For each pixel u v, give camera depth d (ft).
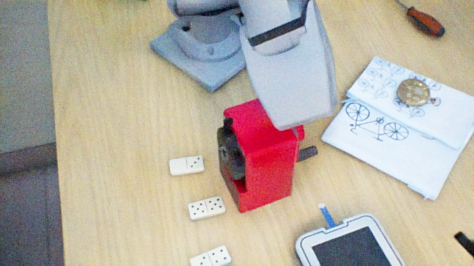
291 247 2.275
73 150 2.597
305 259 2.149
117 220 2.363
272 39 1.801
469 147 2.581
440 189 2.405
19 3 4.024
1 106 4.746
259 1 1.759
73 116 2.727
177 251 2.270
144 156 2.571
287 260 2.239
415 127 2.607
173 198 2.428
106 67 2.936
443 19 3.144
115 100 2.790
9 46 4.291
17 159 5.304
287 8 1.760
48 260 4.876
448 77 2.862
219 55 2.859
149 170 2.522
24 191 5.326
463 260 2.230
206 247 2.279
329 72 1.779
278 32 1.775
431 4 3.228
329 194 2.431
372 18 3.157
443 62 2.930
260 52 1.827
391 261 2.139
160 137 2.639
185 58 2.900
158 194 2.441
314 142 2.610
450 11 3.187
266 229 2.328
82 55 2.996
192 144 2.611
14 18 4.109
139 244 2.291
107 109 2.753
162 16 3.189
